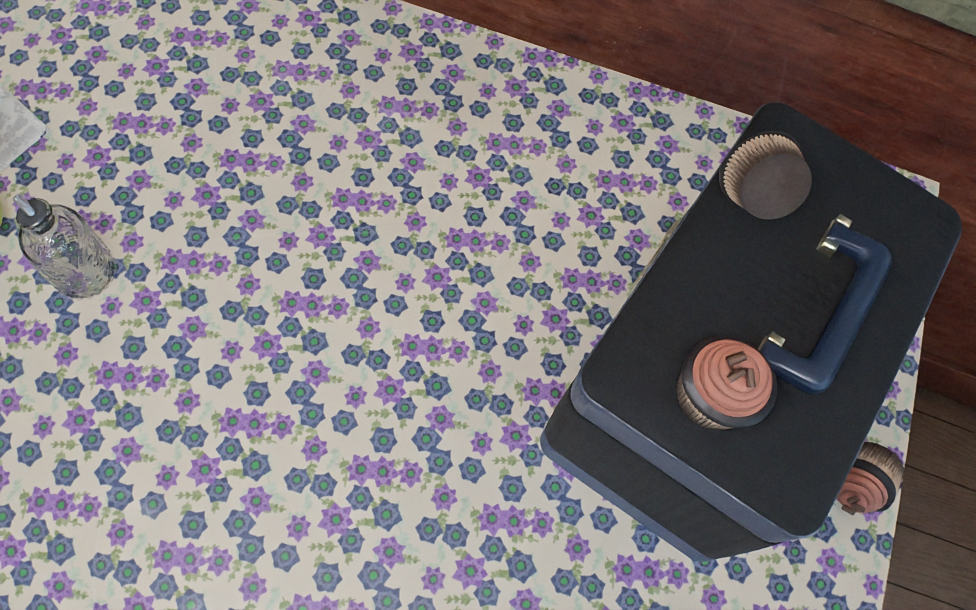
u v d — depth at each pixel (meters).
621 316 0.593
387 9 0.976
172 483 0.741
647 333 0.586
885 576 0.749
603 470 0.682
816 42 1.032
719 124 0.942
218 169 0.874
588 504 0.759
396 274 0.839
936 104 1.041
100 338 0.791
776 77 1.112
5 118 0.877
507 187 0.890
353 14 0.970
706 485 0.563
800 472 0.552
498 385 0.799
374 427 0.774
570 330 0.827
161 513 0.730
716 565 0.745
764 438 0.560
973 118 1.035
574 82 0.952
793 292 0.607
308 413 0.775
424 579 0.723
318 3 0.973
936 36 0.930
